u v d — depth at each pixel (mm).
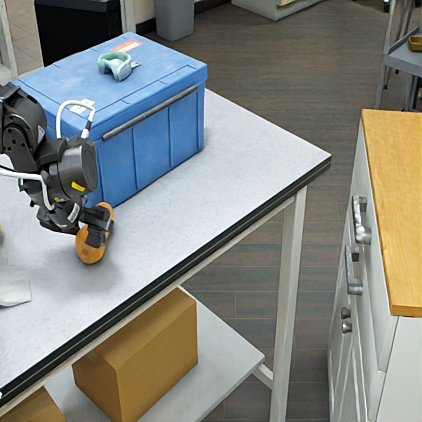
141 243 1137
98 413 1674
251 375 2144
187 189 1269
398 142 1568
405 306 1132
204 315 1953
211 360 1817
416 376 1225
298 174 1315
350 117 3540
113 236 1151
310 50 4247
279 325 1648
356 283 1493
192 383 1753
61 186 875
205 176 1305
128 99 1158
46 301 1022
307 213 2849
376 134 1596
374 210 1393
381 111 1690
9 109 820
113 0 3350
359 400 1426
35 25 4524
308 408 2044
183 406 1694
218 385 1749
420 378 1227
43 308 1010
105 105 1136
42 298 1027
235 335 1891
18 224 1175
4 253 1111
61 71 1241
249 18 4683
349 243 1779
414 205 1365
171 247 1130
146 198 1243
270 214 1360
